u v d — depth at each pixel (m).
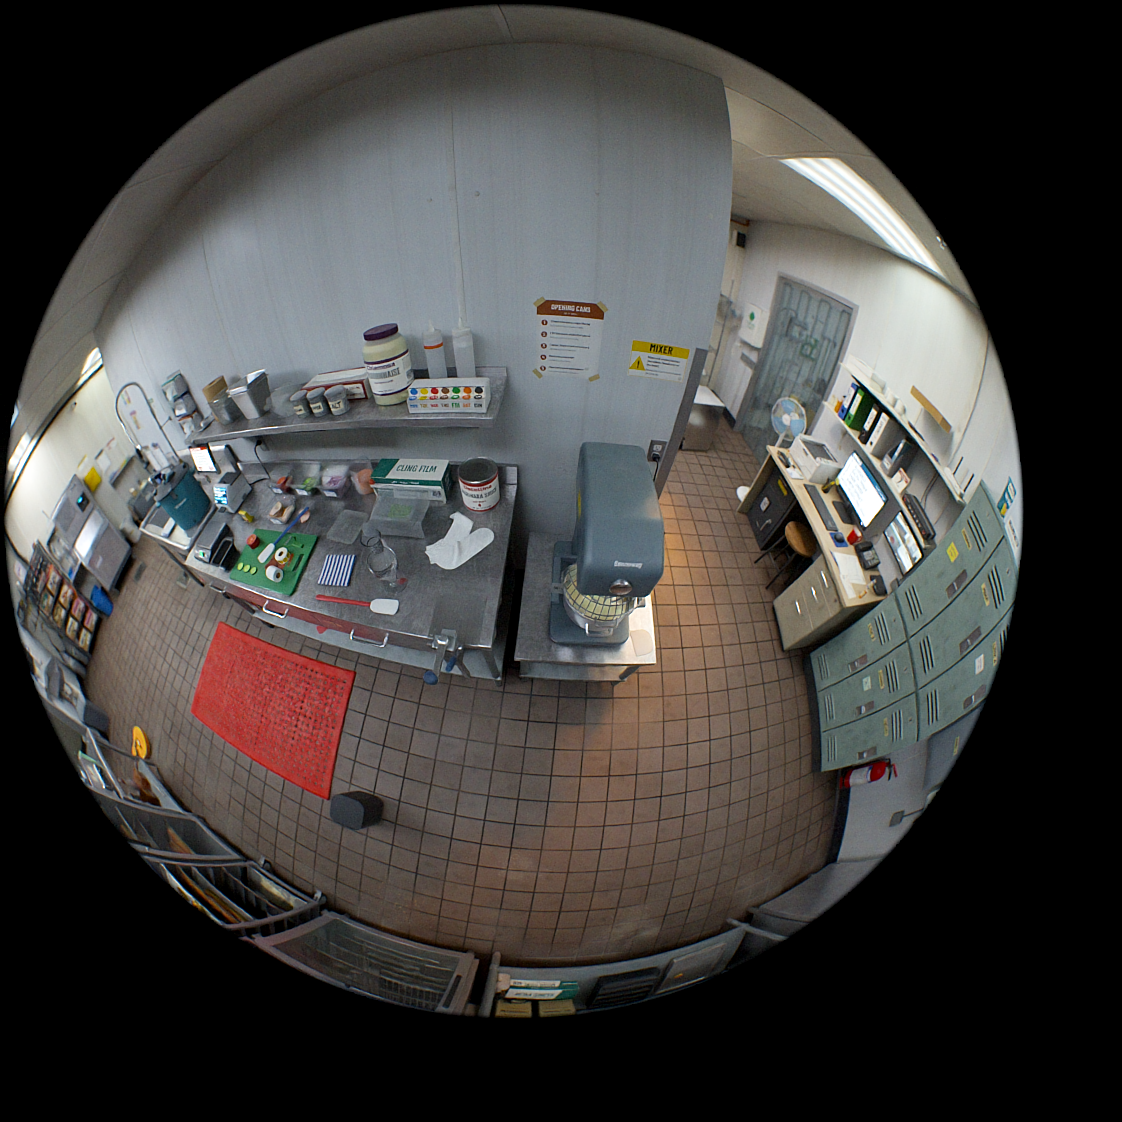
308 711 1.451
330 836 0.905
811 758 0.966
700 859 0.749
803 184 0.450
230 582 1.068
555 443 1.281
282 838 0.785
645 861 0.835
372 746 1.368
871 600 0.976
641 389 1.043
